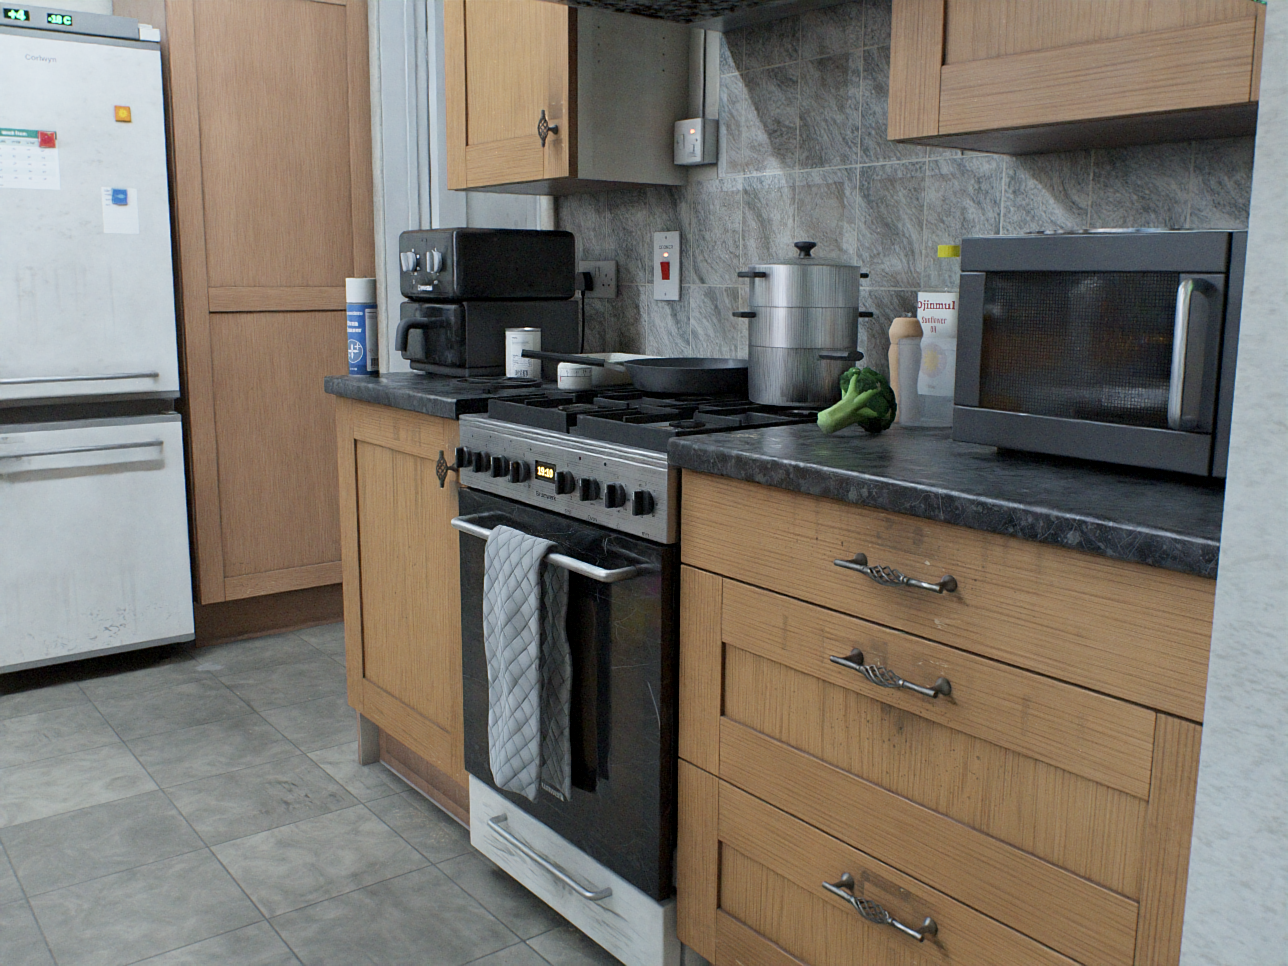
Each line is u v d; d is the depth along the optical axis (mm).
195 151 3261
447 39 2577
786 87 2184
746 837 1578
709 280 2411
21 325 2989
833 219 2123
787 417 1822
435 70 3564
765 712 1533
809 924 1505
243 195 3367
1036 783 1206
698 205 2416
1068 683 1162
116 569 3217
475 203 3743
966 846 1279
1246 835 910
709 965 1782
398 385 2316
